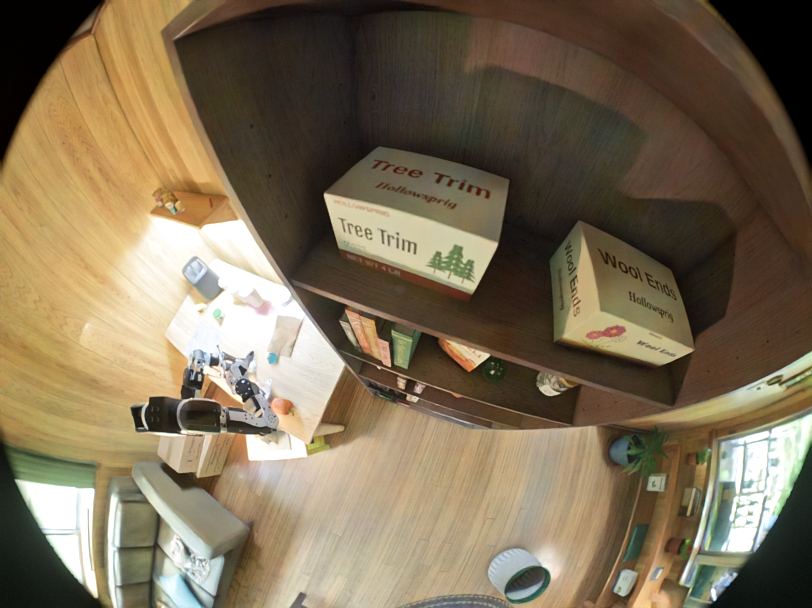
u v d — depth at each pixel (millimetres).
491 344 288
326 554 994
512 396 575
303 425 841
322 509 1177
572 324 253
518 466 1352
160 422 364
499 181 269
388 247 283
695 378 196
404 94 263
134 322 765
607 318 207
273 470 1279
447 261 263
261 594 682
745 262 111
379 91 267
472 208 235
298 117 210
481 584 870
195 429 391
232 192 182
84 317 438
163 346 997
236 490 1148
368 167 271
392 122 311
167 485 731
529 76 183
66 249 287
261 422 586
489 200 244
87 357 455
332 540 1060
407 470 1357
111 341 615
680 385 227
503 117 247
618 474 1204
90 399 445
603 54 100
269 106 165
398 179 257
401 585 891
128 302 709
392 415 1544
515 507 1194
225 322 1042
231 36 77
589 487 1195
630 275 232
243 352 973
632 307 206
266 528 1035
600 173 244
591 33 63
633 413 325
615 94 143
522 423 827
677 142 130
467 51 183
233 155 159
